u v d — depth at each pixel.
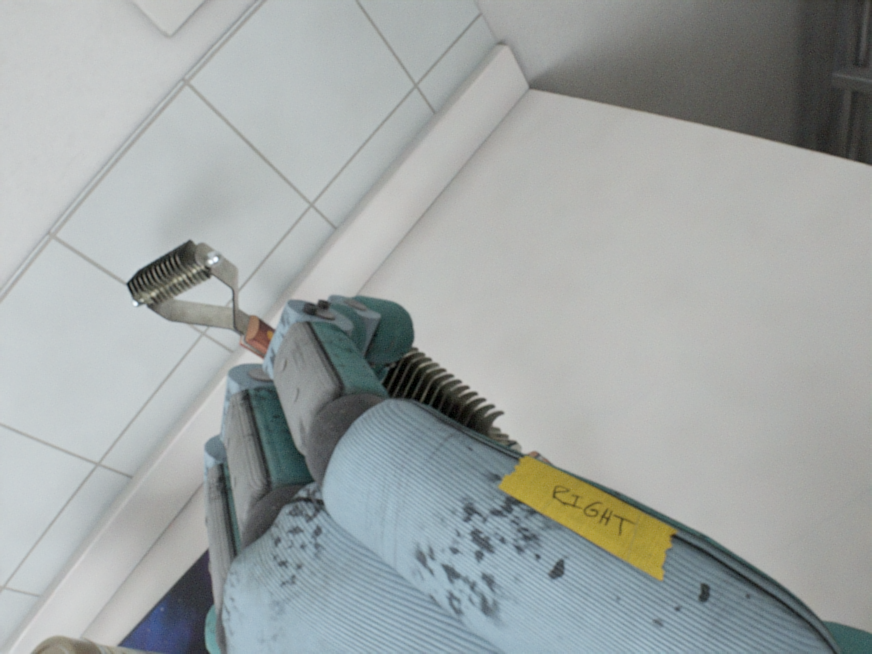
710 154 0.400
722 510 0.286
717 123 0.803
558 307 0.400
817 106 1.004
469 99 0.500
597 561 0.060
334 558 0.073
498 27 0.510
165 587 0.448
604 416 0.344
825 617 0.240
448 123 0.497
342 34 0.423
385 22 0.440
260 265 0.457
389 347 0.140
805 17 0.854
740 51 0.771
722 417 0.310
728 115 0.814
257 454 0.098
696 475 0.302
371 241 0.497
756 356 0.317
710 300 0.347
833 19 0.799
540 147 0.490
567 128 0.486
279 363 0.104
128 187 0.374
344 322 0.115
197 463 0.475
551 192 0.458
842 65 0.867
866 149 1.220
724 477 0.294
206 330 0.450
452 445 0.073
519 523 0.064
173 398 0.455
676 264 0.371
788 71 0.882
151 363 0.432
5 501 0.398
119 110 0.356
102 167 0.363
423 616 0.066
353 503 0.072
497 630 0.062
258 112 0.409
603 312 0.381
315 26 0.408
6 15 0.298
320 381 0.087
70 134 0.344
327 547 0.074
